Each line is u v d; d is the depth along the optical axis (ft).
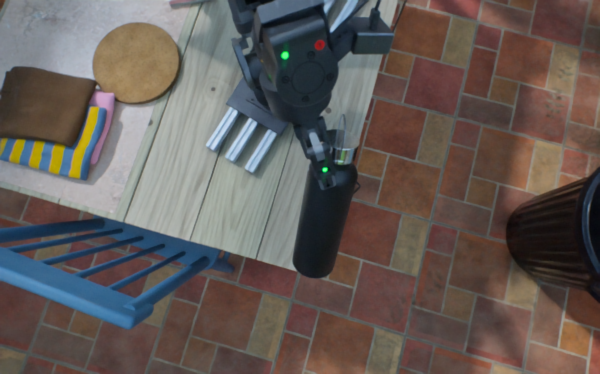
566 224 3.780
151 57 2.872
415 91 5.497
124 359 4.927
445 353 4.924
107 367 4.912
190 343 4.954
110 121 2.803
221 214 2.723
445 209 5.221
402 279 5.072
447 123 5.417
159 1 2.990
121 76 2.848
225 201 2.738
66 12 2.978
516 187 5.270
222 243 2.689
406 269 5.093
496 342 4.943
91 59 2.914
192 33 2.950
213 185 2.757
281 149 2.799
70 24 2.961
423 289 5.051
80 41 2.938
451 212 5.214
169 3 2.950
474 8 5.701
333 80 1.170
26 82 2.785
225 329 4.979
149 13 2.974
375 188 5.271
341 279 5.074
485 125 5.418
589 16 5.675
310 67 1.116
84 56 2.918
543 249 4.225
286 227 2.706
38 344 4.960
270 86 1.394
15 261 2.259
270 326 4.983
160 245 3.609
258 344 4.948
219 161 2.786
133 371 4.903
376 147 5.366
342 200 1.835
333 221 1.902
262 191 2.748
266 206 2.731
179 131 2.823
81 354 4.939
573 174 5.293
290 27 1.050
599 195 3.408
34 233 2.854
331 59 1.120
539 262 4.460
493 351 4.926
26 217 5.224
